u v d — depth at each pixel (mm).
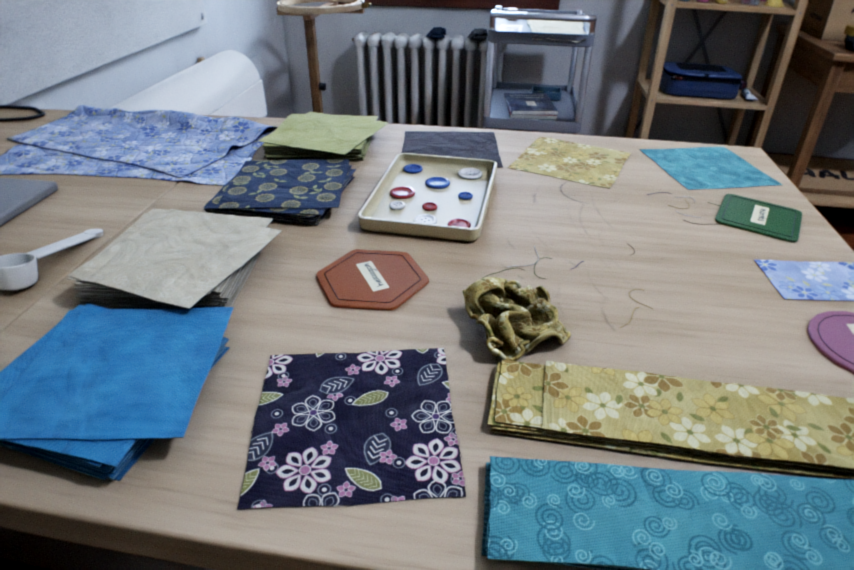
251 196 585
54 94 1337
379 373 389
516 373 379
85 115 843
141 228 511
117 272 448
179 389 350
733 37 2385
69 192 627
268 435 342
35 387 349
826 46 1957
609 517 289
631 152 733
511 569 275
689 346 414
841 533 279
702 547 274
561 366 383
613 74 2550
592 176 666
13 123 829
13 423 324
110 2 1449
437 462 327
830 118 2502
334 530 292
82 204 602
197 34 1932
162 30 1685
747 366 396
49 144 747
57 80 1303
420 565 276
